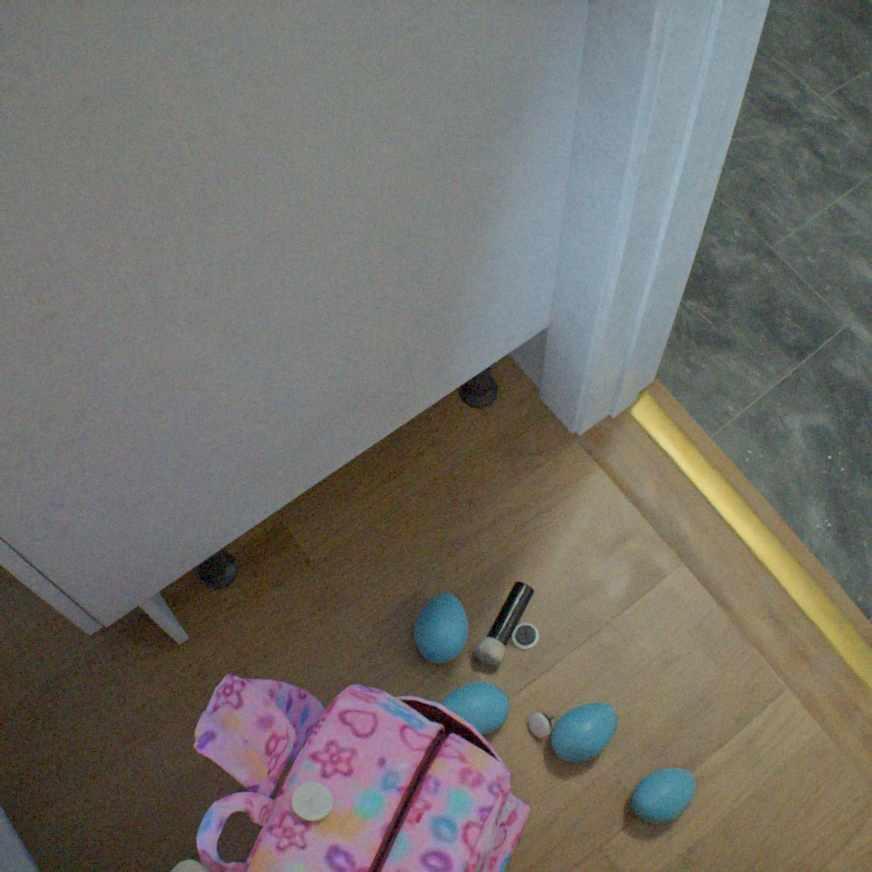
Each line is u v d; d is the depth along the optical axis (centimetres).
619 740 109.6
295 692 82.4
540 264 99.4
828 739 108.0
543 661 113.9
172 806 107.9
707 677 112.1
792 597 115.0
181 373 75.0
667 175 83.5
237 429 86.8
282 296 75.9
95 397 70.2
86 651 115.8
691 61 70.7
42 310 59.7
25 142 48.8
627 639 114.5
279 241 70.4
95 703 113.1
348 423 99.7
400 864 66.1
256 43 54.1
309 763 69.3
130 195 57.3
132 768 109.8
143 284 64.4
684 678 112.2
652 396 126.8
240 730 63.8
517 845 105.1
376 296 84.6
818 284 133.8
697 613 115.4
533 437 125.6
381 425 104.9
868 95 149.4
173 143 56.3
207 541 99.7
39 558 81.3
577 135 83.3
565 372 116.0
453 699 107.1
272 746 65.7
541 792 107.6
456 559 119.4
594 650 114.2
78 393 68.5
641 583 117.3
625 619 115.5
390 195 74.5
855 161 143.3
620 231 88.2
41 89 46.8
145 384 73.0
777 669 111.8
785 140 145.0
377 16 58.4
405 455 125.2
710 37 68.6
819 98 148.9
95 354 66.5
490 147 77.7
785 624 113.8
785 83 150.3
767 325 131.2
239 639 116.1
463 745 76.3
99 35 46.6
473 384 124.2
